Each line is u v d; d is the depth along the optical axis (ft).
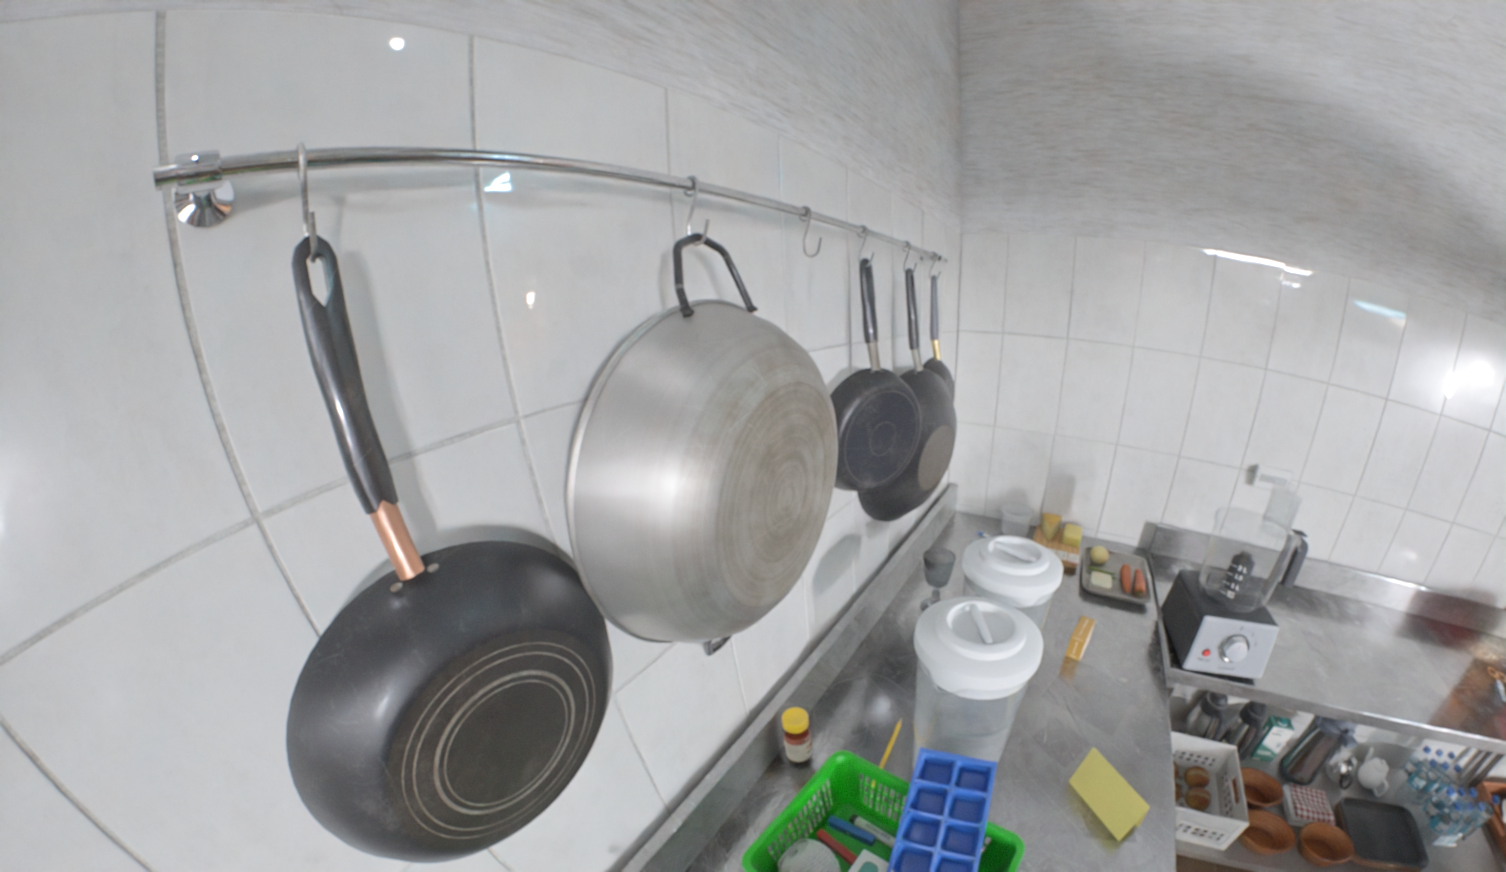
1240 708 4.677
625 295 1.242
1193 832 3.702
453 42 0.553
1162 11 2.212
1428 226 1.906
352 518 0.729
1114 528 4.661
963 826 1.691
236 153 0.316
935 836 1.743
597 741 1.494
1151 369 3.817
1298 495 3.524
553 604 1.009
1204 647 2.777
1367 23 1.344
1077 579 4.054
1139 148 2.967
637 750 1.701
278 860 0.554
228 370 0.444
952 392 3.743
